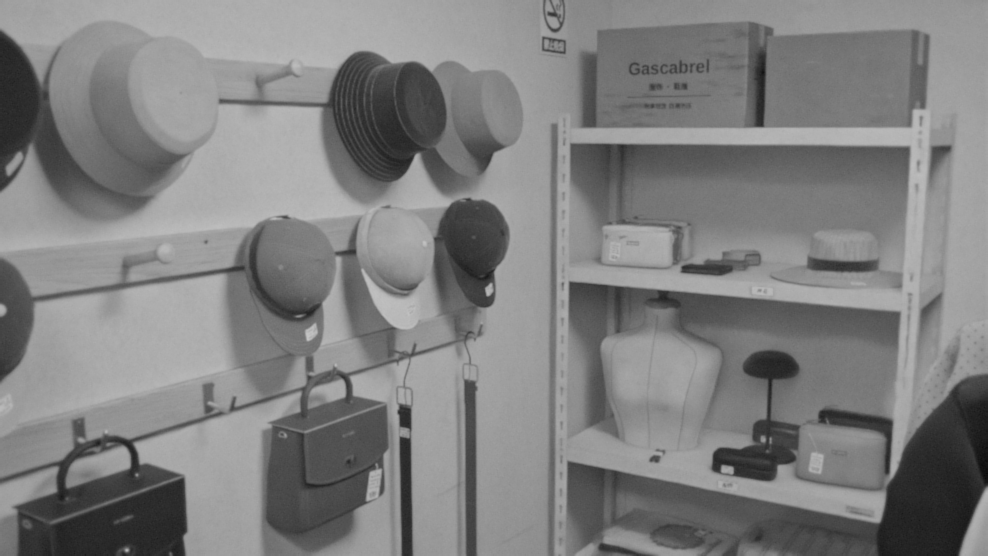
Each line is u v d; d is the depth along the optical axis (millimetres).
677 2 2844
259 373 1828
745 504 2930
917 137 2162
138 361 1617
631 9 2924
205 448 1754
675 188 2922
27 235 1433
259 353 1848
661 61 2577
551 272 2776
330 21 1936
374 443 1972
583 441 2821
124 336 1590
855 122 2328
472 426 2382
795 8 2664
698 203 2889
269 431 1887
